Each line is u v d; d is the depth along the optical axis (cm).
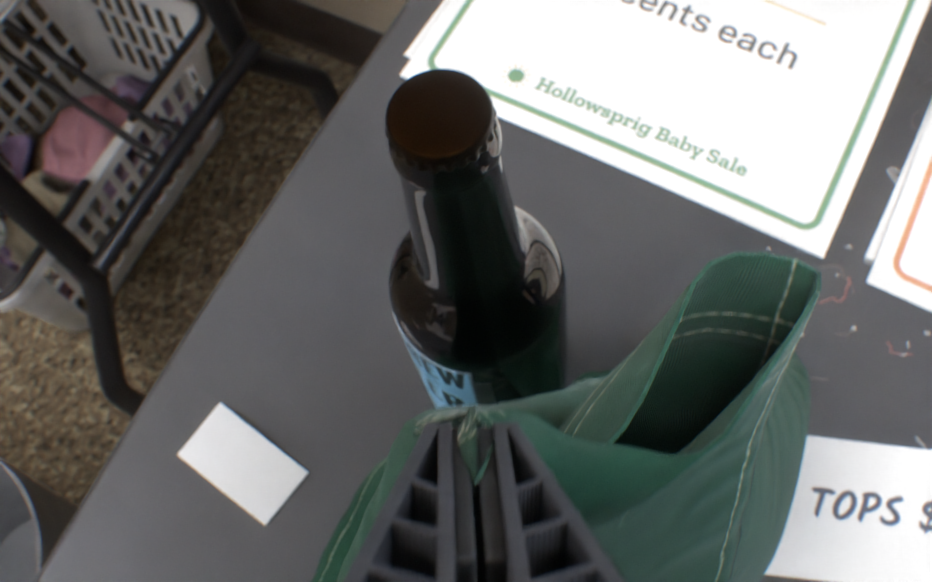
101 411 123.6
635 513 15.7
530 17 50.7
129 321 127.6
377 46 51.1
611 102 48.6
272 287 46.8
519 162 48.1
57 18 129.1
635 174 47.2
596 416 14.4
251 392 45.1
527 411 15.8
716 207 46.3
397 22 51.5
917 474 41.5
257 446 43.6
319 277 46.8
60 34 144.9
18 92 141.8
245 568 42.3
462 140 22.8
